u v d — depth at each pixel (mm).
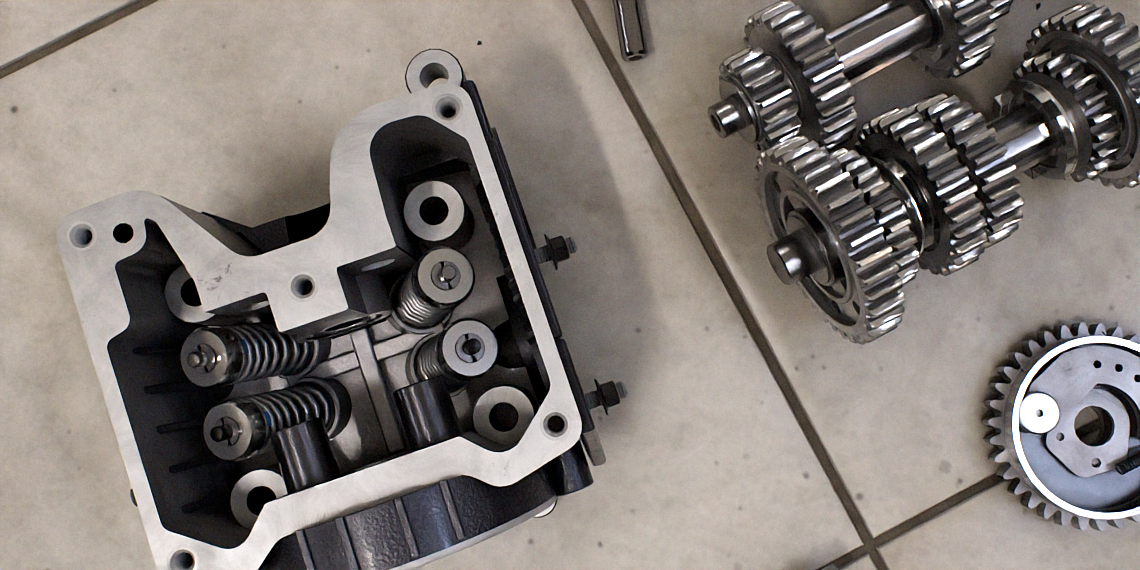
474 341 289
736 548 364
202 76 378
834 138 339
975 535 364
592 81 378
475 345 289
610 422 368
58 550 364
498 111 377
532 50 379
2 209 374
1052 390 354
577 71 378
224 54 379
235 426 290
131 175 375
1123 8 380
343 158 282
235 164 375
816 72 326
